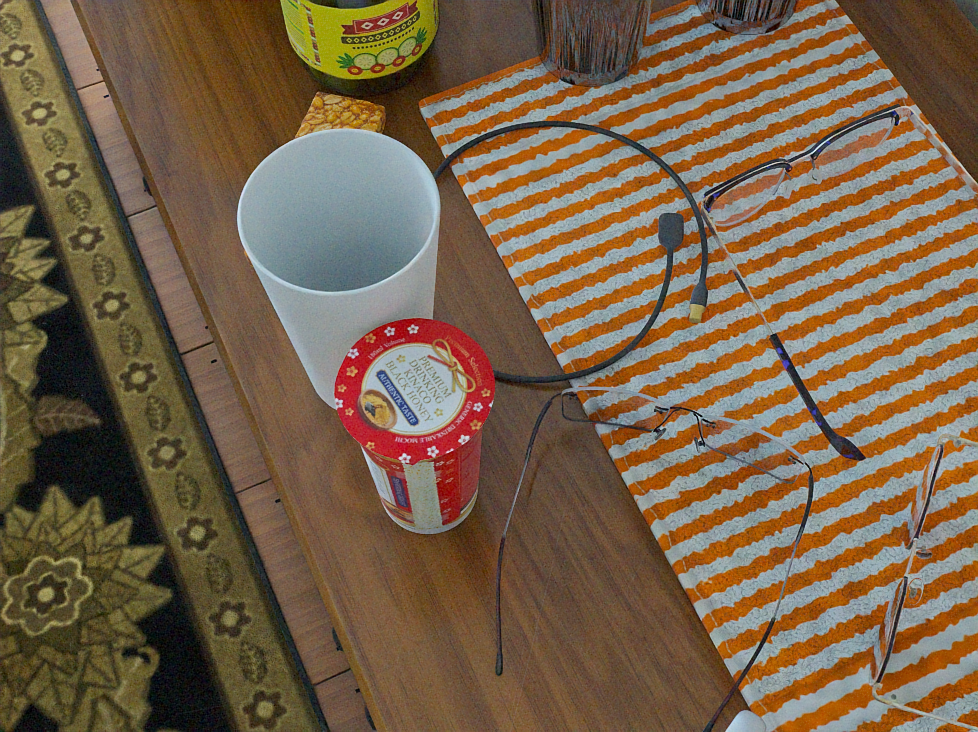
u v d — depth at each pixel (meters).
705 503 0.711
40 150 1.796
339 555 0.707
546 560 0.703
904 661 0.670
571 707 0.668
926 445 0.724
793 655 0.673
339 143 0.662
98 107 1.838
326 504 0.721
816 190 0.801
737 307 0.765
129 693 1.459
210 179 0.820
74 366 1.645
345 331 0.646
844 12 0.863
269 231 0.673
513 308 0.773
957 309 0.761
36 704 1.456
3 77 1.854
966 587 0.687
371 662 0.681
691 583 0.691
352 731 1.443
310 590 1.516
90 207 1.752
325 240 0.714
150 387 1.630
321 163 0.671
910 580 0.689
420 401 0.624
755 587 0.690
